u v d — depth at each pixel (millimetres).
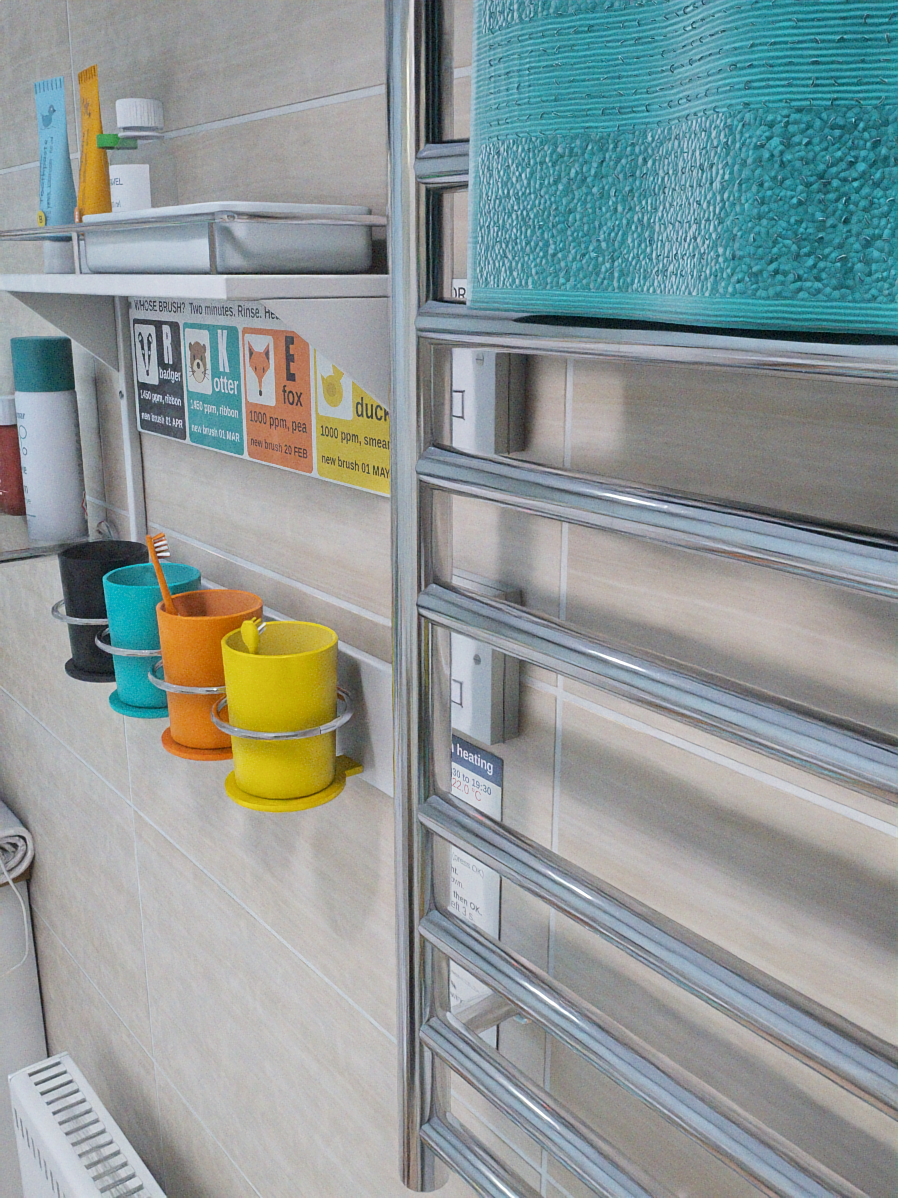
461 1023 598
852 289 319
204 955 1068
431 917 581
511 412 576
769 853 503
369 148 648
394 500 530
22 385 981
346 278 601
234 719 697
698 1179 575
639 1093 468
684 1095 454
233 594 807
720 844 525
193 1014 1120
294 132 707
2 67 1096
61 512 1011
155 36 833
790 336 351
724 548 386
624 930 460
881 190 309
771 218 322
